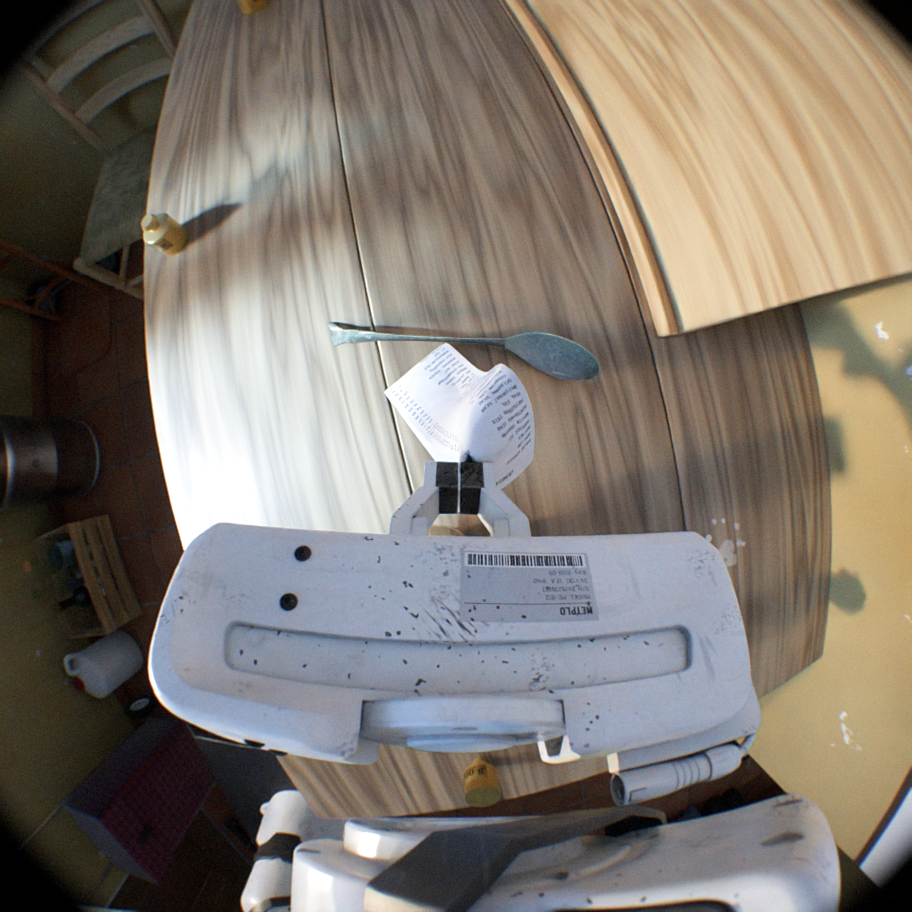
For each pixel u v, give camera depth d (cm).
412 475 28.5
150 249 26.4
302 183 27.1
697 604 11.1
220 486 27.7
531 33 25.5
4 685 51.0
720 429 29.8
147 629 106.4
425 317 28.2
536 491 29.1
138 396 104.0
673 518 29.8
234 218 26.9
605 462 29.3
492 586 11.6
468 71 27.4
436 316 28.2
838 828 20.8
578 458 29.2
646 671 9.8
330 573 11.6
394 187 27.6
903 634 20.3
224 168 26.5
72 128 45.2
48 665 73.0
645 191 25.7
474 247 28.2
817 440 30.7
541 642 10.6
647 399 29.3
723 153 19.4
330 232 27.5
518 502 29.0
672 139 22.0
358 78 26.8
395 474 28.5
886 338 20.7
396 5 26.4
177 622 9.1
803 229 17.0
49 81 26.4
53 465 79.6
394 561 12.1
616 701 8.9
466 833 5.3
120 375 103.1
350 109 27.0
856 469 27.1
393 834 5.7
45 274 88.8
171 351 27.0
